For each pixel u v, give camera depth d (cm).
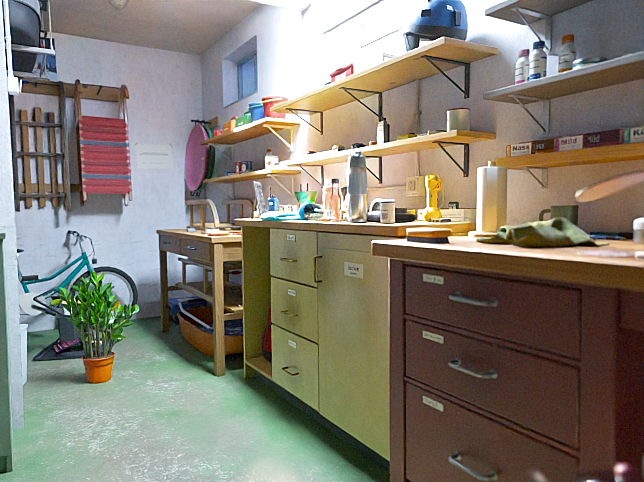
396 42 229.1
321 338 206.6
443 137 179.0
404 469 147.0
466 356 124.6
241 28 379.8
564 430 103.1
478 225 158.7
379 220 185.2
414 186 215.9
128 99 433.0
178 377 289.0
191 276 468.4
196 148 452.8
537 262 100.4
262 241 286.6
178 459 195.1
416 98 216.4
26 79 392.9
